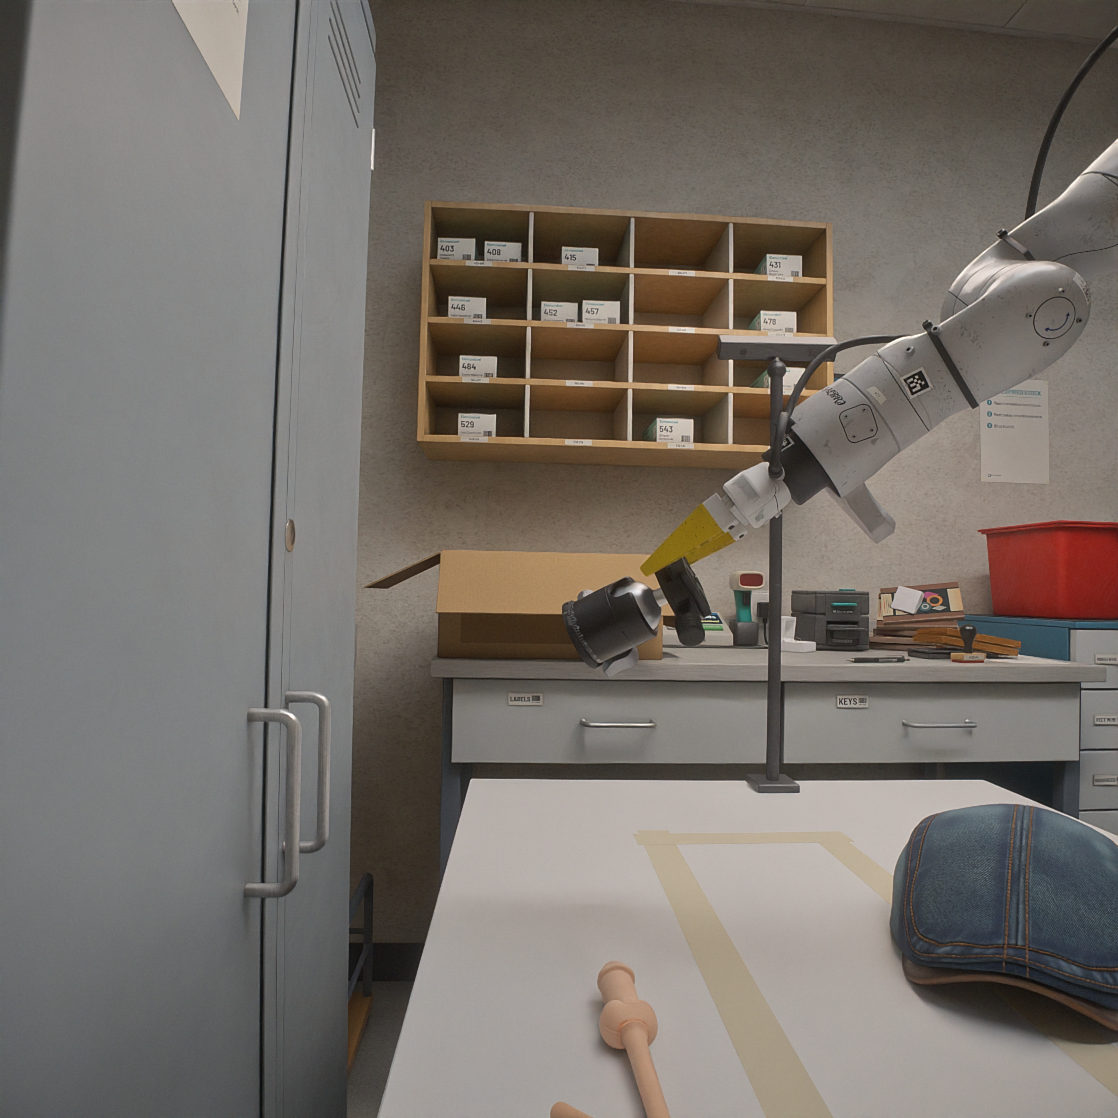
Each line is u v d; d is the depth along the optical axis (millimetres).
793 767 1978
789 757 1376
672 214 1743
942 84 2070
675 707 1366
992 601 1871
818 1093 399
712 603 1979
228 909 542
